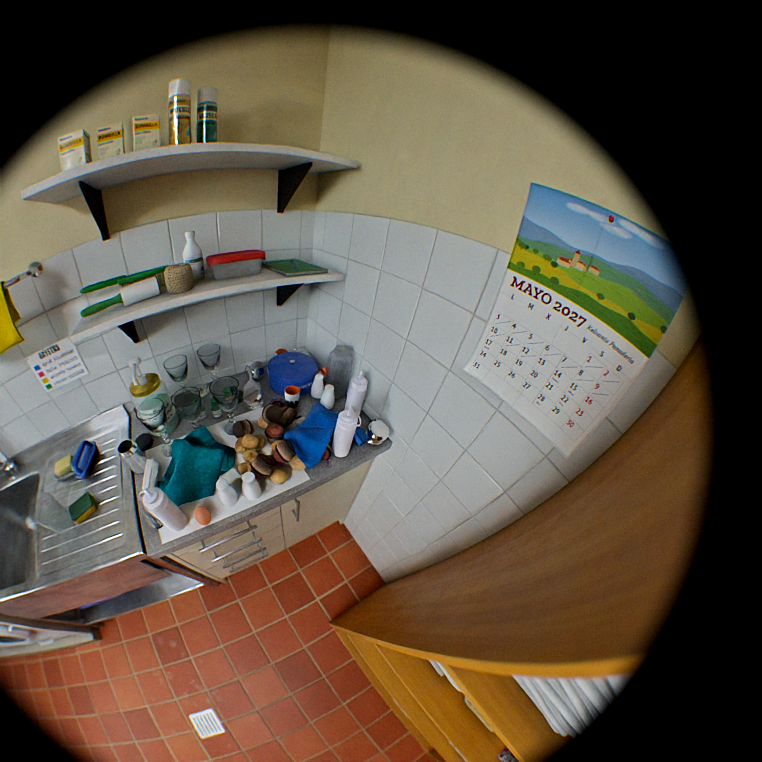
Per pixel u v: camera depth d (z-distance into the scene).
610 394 0.216
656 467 0.095
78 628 0.685
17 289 0.317
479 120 0.162
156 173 0.344
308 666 0.930
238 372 1.027
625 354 0.174
